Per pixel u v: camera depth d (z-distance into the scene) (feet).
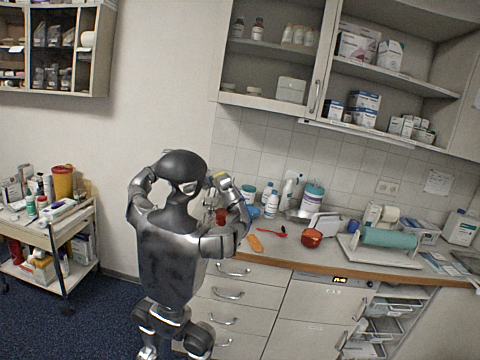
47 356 3.626
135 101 4.607
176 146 4.821
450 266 3.369
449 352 3.608
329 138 4.458
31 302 4.579
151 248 2.127
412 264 3.251
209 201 4.328
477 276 3.193
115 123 4.785
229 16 3.075
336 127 3.478
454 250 3.833
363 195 4.735
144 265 2.249
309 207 4.498
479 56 2.816
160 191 5.164
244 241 3.432
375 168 4.538
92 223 5.630
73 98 4.690
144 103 4.605
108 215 5.501
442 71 3.479
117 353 4.096
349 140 4.428
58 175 4.613
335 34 3.010
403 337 3.635
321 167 4.647
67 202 4.650
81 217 4.739
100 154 5.033
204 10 3.964
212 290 3.499
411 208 4.711
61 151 5.108
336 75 4.083
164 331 2.483
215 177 2.733
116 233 5.638
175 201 2.101
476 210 4.341
